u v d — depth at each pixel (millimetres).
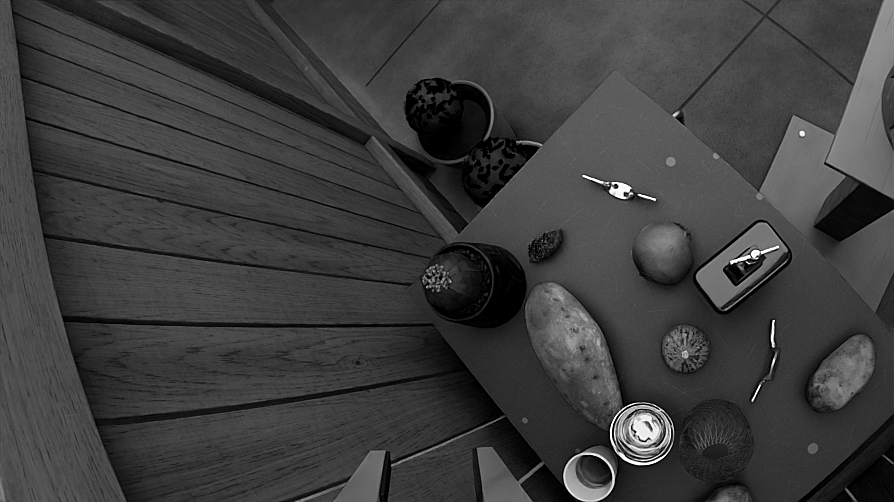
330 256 836
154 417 371
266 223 767
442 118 1421
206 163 751
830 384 474
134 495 298
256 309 583
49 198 431
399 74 2088
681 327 570
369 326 768
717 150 1512
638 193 628
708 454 564
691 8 1587
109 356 371
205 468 367
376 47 2165
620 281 641
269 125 1093
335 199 1051
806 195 1365
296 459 451
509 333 697
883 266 1234
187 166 700
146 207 557
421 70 2041
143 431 346
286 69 1619
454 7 2011
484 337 712
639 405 561
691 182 614
